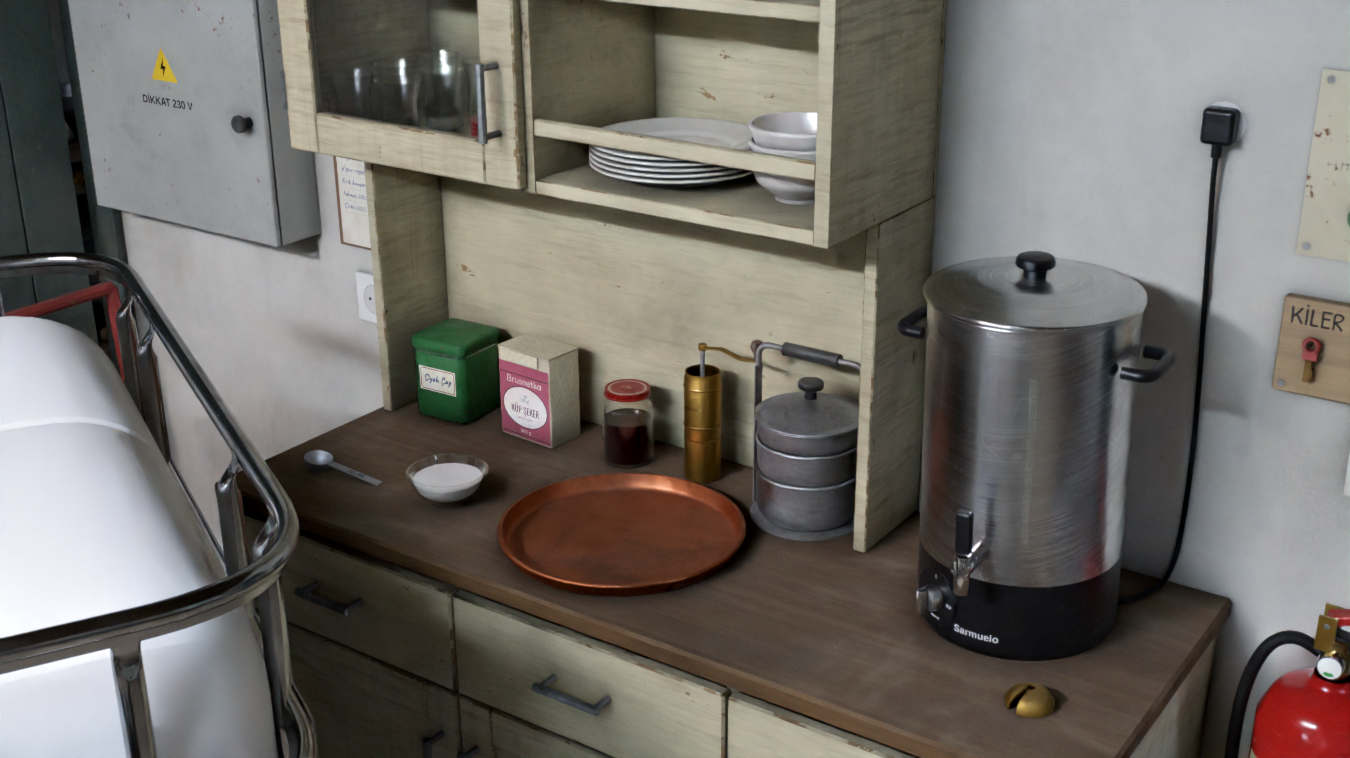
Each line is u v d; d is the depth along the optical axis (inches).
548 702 76.24
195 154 100.91
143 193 105.28
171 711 50.98
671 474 86.40
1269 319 68.70
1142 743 66.78
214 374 113.45
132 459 62.75
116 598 51.69
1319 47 64.05
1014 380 63.54
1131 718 64.51
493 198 91.93
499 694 78.15
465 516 81.74
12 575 52.24
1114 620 70.41
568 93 76.88
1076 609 67.69
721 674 68.44
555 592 74.33
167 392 117.46
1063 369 63.08
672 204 71.96
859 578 75.50
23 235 108.80
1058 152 71.82
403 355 94.51
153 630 47.94
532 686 74.47
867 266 72.56
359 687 85.12
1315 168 65.52
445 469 83.89
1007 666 68.21
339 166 98.56
